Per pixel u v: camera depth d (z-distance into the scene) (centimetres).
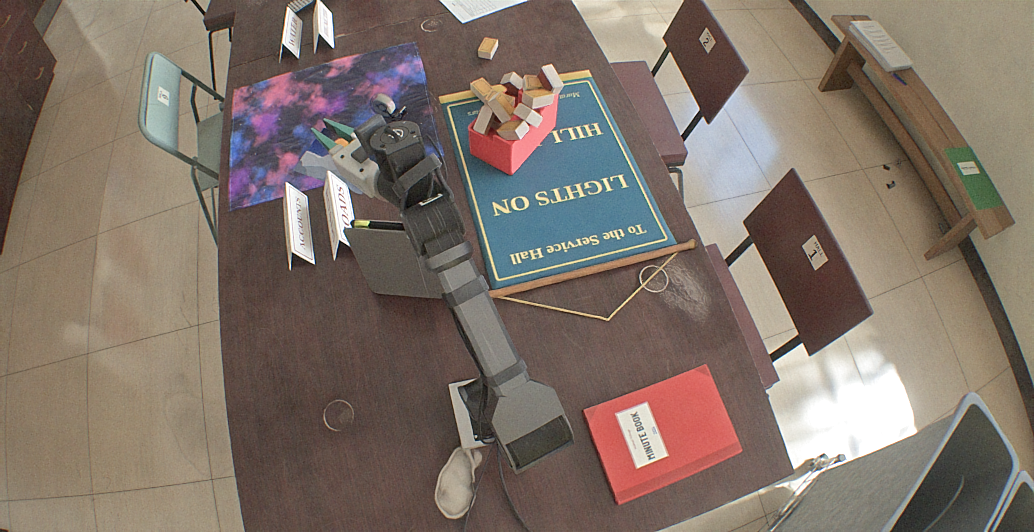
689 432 102.0
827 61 264.8
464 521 96.5
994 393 177.4
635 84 181.6
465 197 128.0
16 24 210.5
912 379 182.8
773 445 102.2
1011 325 181.4
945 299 198.8
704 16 153.1
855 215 217.5
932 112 193.5
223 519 160.3
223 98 187.0
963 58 177.1
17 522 147.8
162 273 202.1
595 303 116.4
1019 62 144.9
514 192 128.6
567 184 129.7
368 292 117.2
